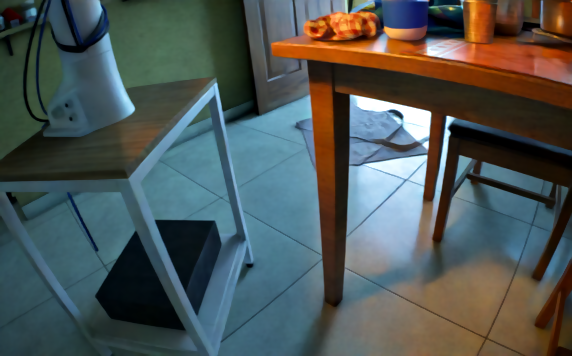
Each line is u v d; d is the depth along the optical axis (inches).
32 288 42.83
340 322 36.23
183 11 73.38
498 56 16.52
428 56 17.02
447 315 34.51
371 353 32.12
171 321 29.82
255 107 93.20
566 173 28.87
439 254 43.10
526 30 26.88
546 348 27.15
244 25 81.70
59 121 24.65
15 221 22.51
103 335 29.96
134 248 35.95
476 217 48.29
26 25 45.16
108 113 24.36
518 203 49.36
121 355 33.55
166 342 29.25
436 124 46.72
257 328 36.66
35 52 52.76
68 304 27.60
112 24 62.57
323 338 34.63
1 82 49.40
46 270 25.45
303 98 103.20
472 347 30.14
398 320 35.25
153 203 61.43
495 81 14.54
